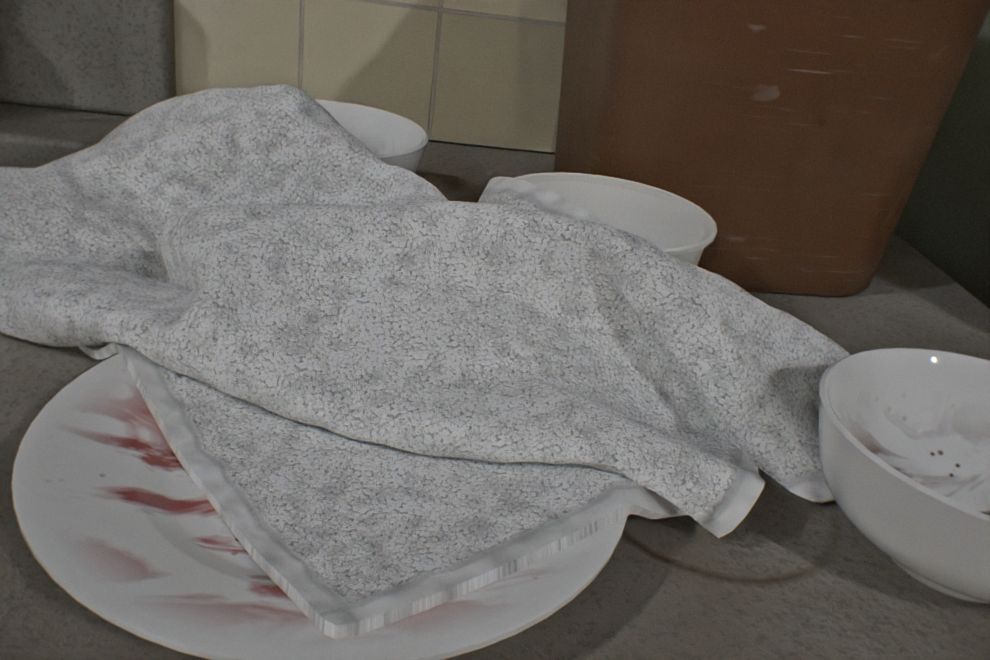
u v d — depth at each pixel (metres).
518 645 0.277
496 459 0.328
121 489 0.300
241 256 0.361
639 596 0.302
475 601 0.269
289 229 0.378
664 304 0.371
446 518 0.307
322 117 0.492
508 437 0.325
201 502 0.308
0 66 0.680
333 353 0.351
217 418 0.343
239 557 0.287
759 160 0.502
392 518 0.305
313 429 0.346
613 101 0.496
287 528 0.295
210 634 0.244
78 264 0.406
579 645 0.280
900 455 0.371
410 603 0.260
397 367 0.350
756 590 0.312
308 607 0.257
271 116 0.481
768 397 0.370
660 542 0.328
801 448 0.365
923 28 0.477
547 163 0.737
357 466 0.329
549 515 0.304
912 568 0.303
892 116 0.499
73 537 0.272
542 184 0.482
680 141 0.491
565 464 0.330
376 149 0.611
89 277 0.391
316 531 0.295
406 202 0.472
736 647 0.287
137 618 0.245
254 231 0.374
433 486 0.323
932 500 0.282
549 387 0.350
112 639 0.261
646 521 0.337
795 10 0.465
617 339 0.394
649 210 0.485
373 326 0.362
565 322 0.390
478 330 0.365
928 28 0.477
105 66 0.685
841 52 0.478
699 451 0.330
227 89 0.519
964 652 0.297
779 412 0.369
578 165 0.556
